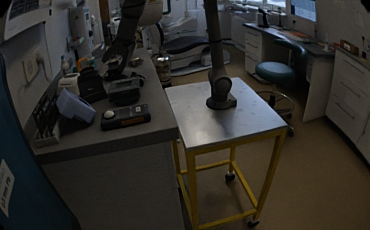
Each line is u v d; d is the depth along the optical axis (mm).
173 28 3272
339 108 1648
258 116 775
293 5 2020
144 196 622
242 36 3790
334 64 1577
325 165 1457
